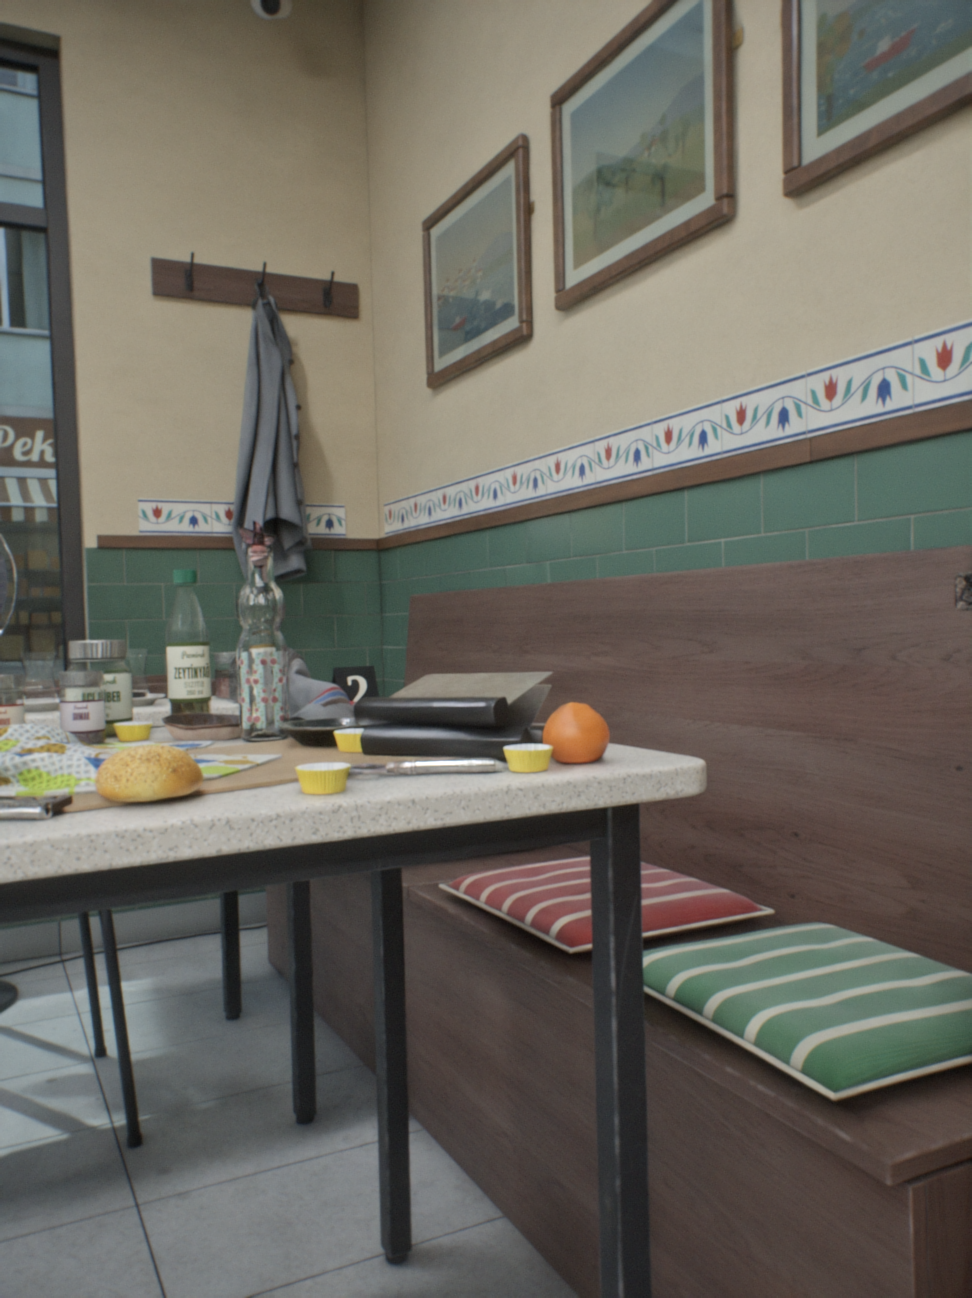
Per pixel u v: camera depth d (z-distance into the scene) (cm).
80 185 288.0
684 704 178.9
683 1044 111.8
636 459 201.5
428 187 284.5
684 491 189.5
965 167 135.6
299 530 302.7
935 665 133.6
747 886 162.2
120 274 292.8
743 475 174.5
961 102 133.6
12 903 71.6
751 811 162.4
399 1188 145.2
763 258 169.2
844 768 146.0
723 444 178.6
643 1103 95.0
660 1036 115.4
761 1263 105.1
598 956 95.1
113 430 292.6
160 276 295.7
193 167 301.0
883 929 138.4
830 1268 96.6
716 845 169.3
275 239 311.7
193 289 299.7
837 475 156.6
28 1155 179.0
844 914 144.5
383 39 308.8
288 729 106.4
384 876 143.3
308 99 315.5
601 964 94.8
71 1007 247.9
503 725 98.6
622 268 200.1
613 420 209.1
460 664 260.2
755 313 171.3
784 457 165.2
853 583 146.7
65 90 286.0
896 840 137.4
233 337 306.8
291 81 313.1
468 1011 165.1
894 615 139.9
